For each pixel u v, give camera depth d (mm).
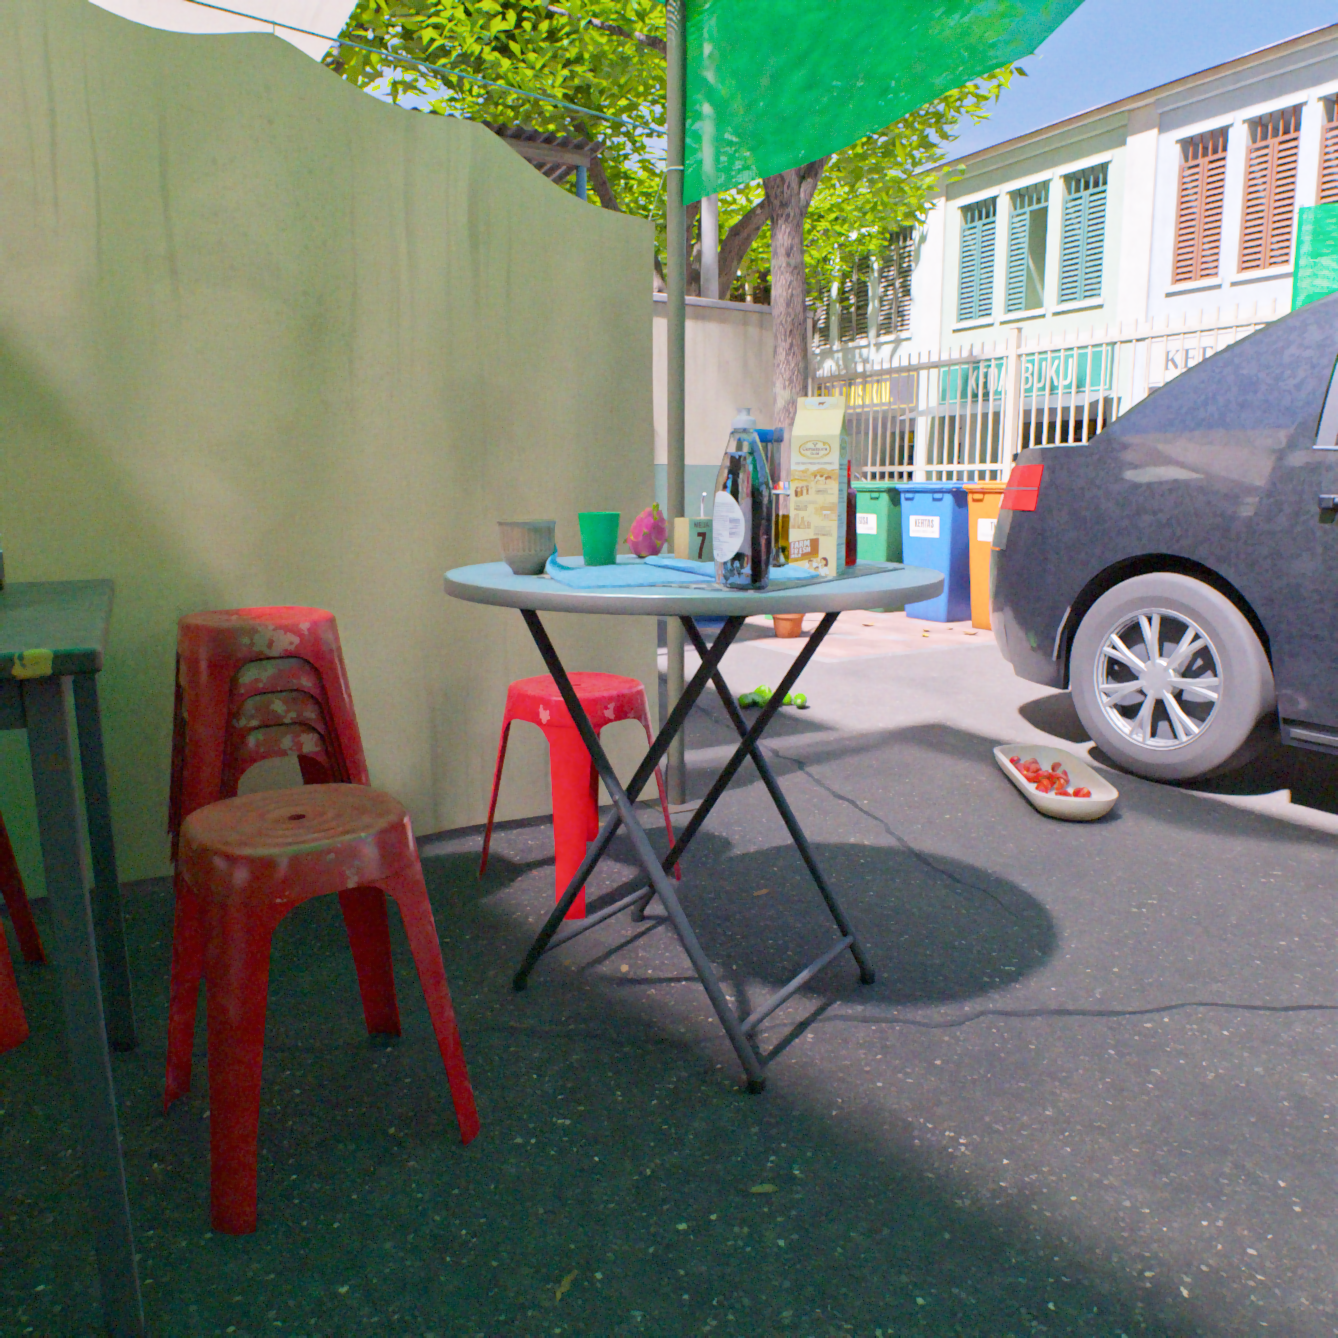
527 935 1980
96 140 1901
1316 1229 1173
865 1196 1243
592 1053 1565
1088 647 3137
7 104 1831
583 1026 1644
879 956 1890
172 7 3028
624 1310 1067
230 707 1771
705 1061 1543
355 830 1255
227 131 2024
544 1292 1092
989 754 3322
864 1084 1481
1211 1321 1043
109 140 1913
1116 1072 1506
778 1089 1470
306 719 1845
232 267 2064
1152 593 2926
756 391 8359
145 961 1859
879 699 4184
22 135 1847
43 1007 1687
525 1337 1031
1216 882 2232
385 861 1261
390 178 2193
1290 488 2568
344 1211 1214
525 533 1513
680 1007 1705
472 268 2297
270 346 2121
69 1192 1238
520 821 2658
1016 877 2269
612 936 1977
